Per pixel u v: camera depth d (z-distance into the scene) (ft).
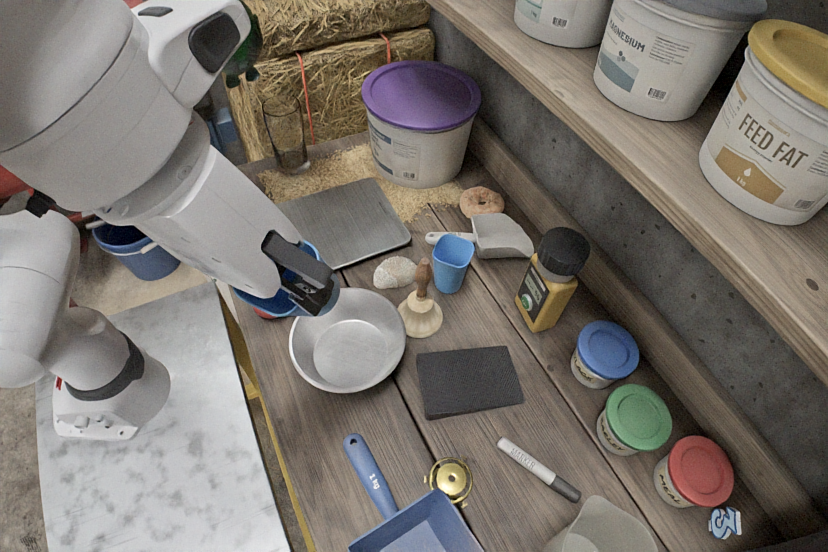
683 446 1.965
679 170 1.319
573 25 1.652
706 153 1.295
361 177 3.231
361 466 1.843
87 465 2.325
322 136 3.609
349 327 2.488
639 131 1.424
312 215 2.913
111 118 0.547
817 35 1.114
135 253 5.206
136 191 0.717
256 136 3.369
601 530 1.952
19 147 0.499
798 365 1.742
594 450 2.177
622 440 1.977
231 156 6.702
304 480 2.008
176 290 5.804
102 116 0.536
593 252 2.619
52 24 0.450
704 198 1.251
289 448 2.090
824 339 0.982
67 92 0.490
